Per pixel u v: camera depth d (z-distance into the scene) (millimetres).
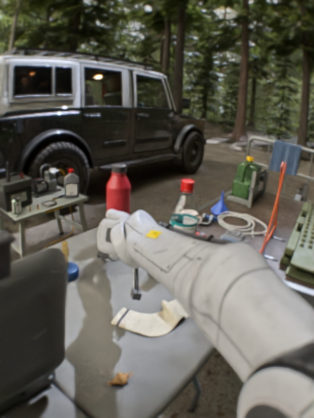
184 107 4229
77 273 679
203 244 264
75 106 2801
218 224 1399
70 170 1979
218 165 6197
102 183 4186
